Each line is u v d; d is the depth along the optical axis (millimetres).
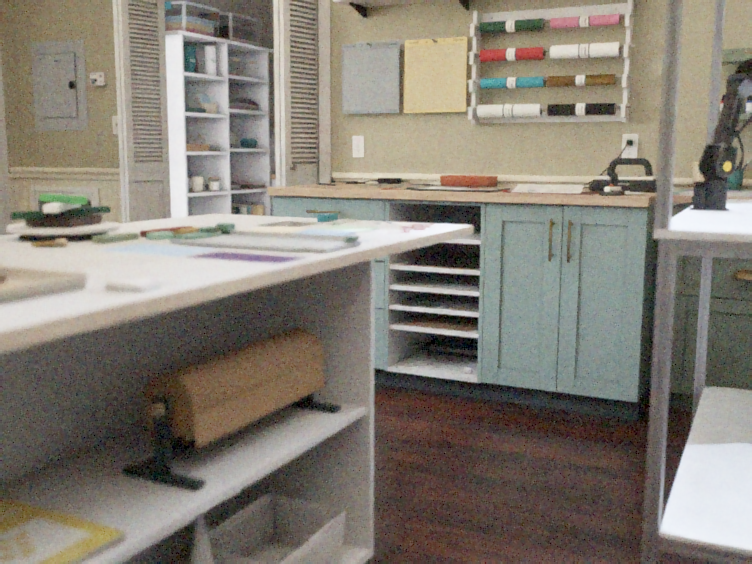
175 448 1622
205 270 1443
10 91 5435
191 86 5603
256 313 2056
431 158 4262
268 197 6016
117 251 1707
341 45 4403
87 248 1761
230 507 2116
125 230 2161
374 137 4389
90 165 5299
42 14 5310
